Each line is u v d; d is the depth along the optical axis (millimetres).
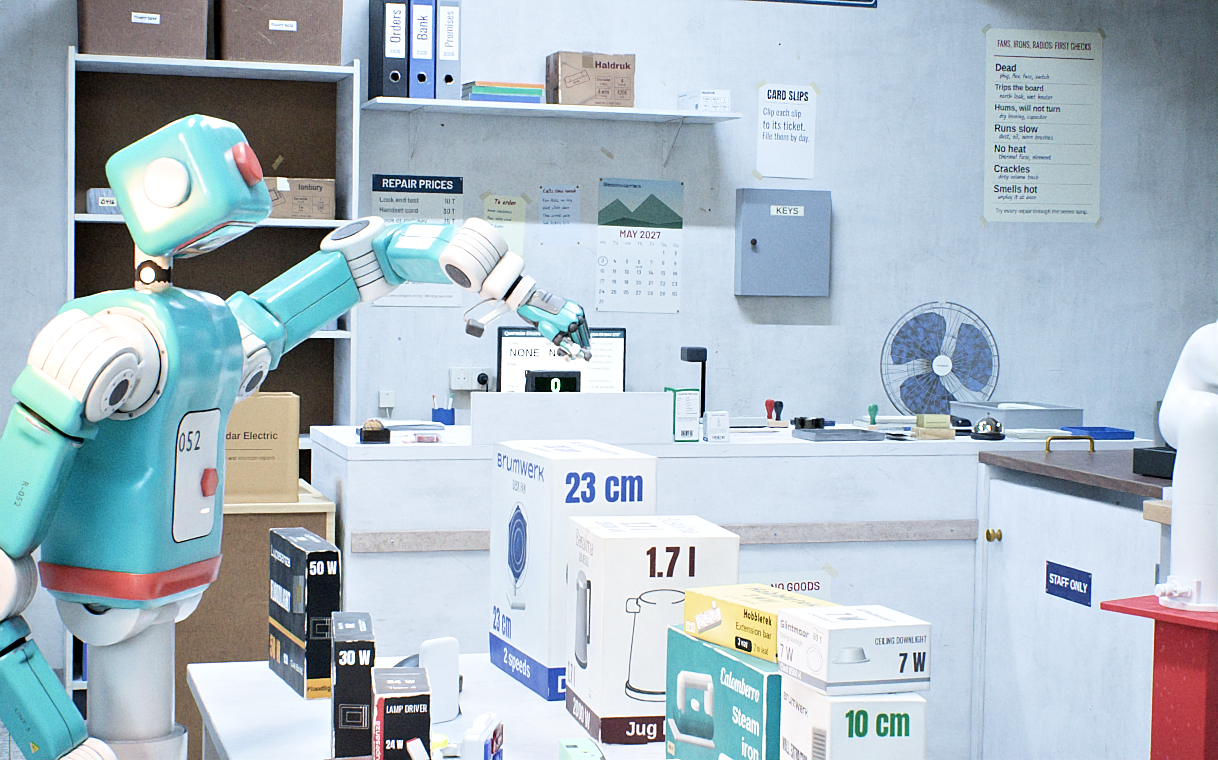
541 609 2663
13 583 1941
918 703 1860
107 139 6279
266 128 6416
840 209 6999
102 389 1938
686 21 6805
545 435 4543
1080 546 4407
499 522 2845
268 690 2676
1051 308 7250
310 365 6494
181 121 2033
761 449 4690
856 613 1946
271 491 4414
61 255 6267
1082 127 7248
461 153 6609
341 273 2340
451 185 6602
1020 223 7198
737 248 6870
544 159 6690
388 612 4461
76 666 6263
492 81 6404
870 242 7037
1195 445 3114
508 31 6633
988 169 7151
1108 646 4294
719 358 6901
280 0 6101
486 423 4502
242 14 6074
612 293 6779
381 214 6541
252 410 4393
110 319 2007
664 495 4630
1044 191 7218
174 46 6025
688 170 6834
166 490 2056
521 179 6671
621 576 2390
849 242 7015
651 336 6827
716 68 6844
